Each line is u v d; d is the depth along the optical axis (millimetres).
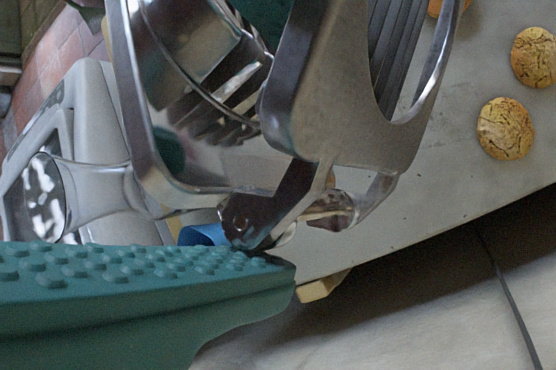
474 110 377
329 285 507
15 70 2380
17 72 2395
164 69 81
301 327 680
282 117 53
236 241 73
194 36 80
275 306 68
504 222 700
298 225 493
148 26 81
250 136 98
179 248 60
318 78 51
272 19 64
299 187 64
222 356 689
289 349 582
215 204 85
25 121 2433
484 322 360
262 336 727
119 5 79
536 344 262
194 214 570
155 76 77
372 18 77
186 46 82
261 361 576
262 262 67
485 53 361
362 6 53
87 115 643
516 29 339
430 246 840
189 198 74
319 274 488
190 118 81
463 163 390
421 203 418
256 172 93
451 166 397
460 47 374
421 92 113
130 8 79
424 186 414
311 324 673
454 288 509
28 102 2392
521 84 347
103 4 1900
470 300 438
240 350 686
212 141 84
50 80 2215
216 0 76
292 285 73
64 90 692
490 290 432
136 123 71
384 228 441
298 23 50
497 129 348
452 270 593
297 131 53
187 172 73
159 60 80
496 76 360
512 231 614
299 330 666
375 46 77
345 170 455
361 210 110
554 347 241
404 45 92
